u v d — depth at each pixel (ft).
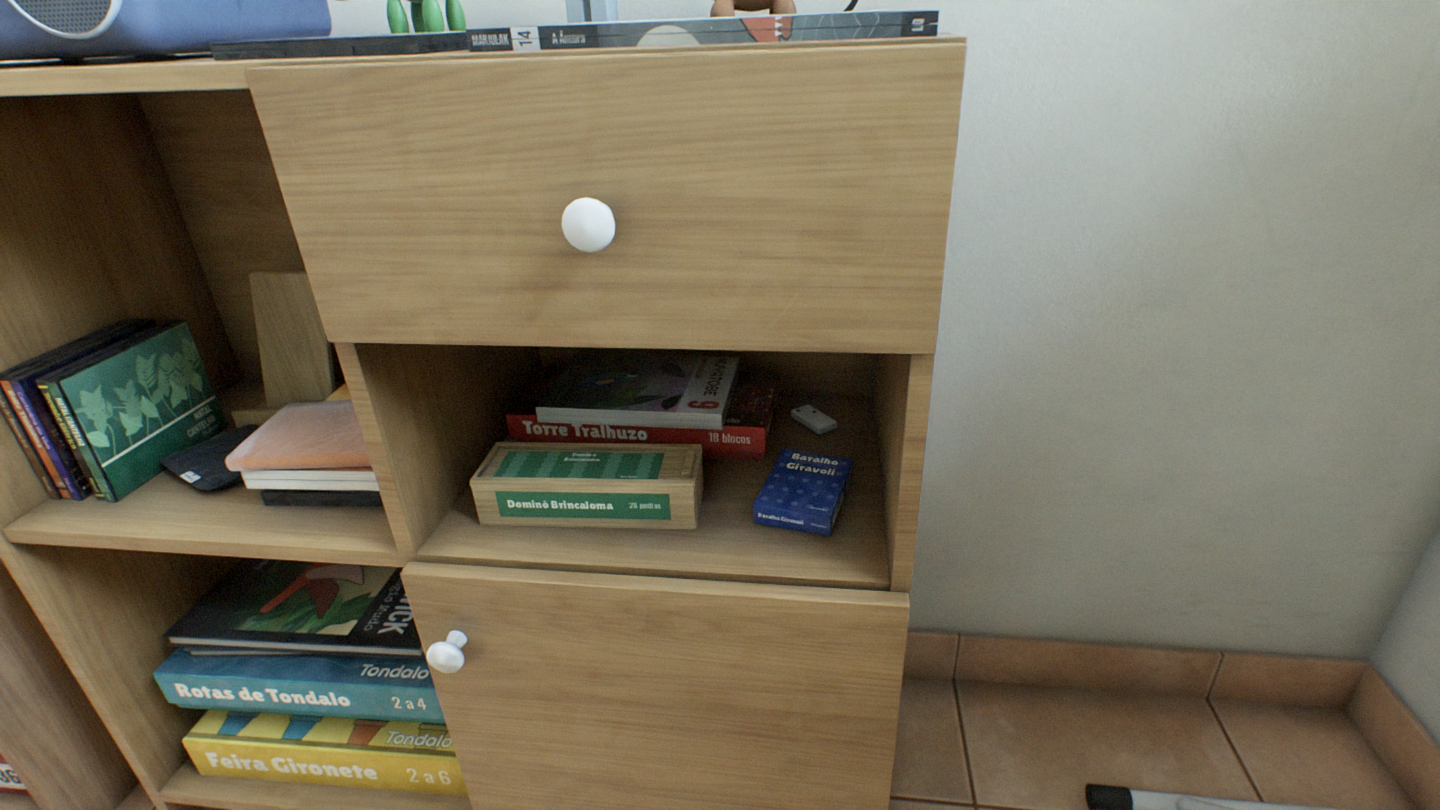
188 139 2.565
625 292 1.471
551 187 1.392
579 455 2.113
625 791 2.221
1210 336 2.473
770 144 1.304
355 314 1.576
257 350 2.938
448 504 2.127
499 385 2.436
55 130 2.254
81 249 2.343
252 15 1.768
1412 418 2.512
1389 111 2.109
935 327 1.419
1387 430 2.542
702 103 1.287
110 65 1.492
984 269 2.469
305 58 1.437
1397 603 2.855
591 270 1.458
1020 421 2.709
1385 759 2.859
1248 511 2.756
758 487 2.184
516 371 2.566
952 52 1.200
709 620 1.852
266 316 2.637
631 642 1.924
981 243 2.431
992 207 2.374
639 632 1.904
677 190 1.363
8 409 2.115
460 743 2.218
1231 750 2.941
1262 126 2.168
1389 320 2.374
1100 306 2.475
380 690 2.404
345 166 1.426
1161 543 2.869
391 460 1.840
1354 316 2.382
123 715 2.531
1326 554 2.796
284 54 1.457
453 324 1.556
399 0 1.966
